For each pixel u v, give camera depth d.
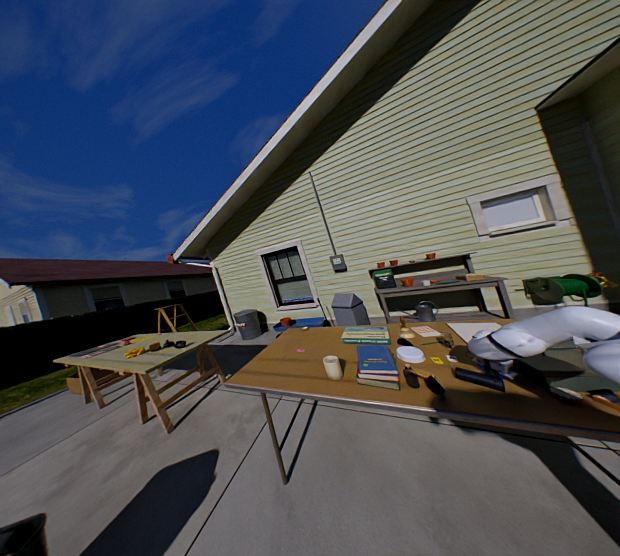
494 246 2.025
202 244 3.798
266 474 0.864
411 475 0.758
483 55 1.880
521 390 0.487
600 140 1.605
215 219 3.302
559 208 1.783
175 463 1.007
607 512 0.570
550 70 1.712
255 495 0.786
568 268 1.818
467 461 0.772
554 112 1.733
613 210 1.649
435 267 2.264
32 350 3.086
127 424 1.416
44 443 1.367
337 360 0.691
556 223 1.821
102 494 0.908
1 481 1.094
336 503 0.711
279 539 0.640
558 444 0.775
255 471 0.887
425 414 0.485
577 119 1.685
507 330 0.430
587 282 1.595
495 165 1.936
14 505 0.932
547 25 1.688
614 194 1.629
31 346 3.078
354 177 2.523
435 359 0.698
